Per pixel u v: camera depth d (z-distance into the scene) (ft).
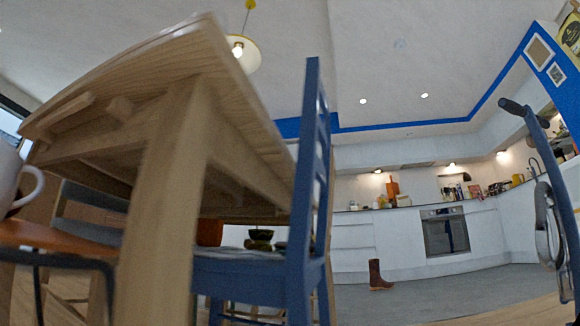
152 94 0.990
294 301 0.951
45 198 3.436
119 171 2.067
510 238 5.365
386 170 10.256
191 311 2.241
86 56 6.377
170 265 0.587
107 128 1.042
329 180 2.485
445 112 7.883
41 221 3.243
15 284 1.940
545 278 2.664
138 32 5.826
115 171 2.014
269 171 1.896
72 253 0.741
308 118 1.419
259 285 1.058
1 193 0.589
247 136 1.399
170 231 0.618
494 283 3.740
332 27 5.075
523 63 4.465
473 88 6.322
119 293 0.511
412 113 8.177
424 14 4.225
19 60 5.656
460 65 5.490
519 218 5.009
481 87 6.195
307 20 5.749
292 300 0.956
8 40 4.588
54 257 0.558
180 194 0.692
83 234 1.484
